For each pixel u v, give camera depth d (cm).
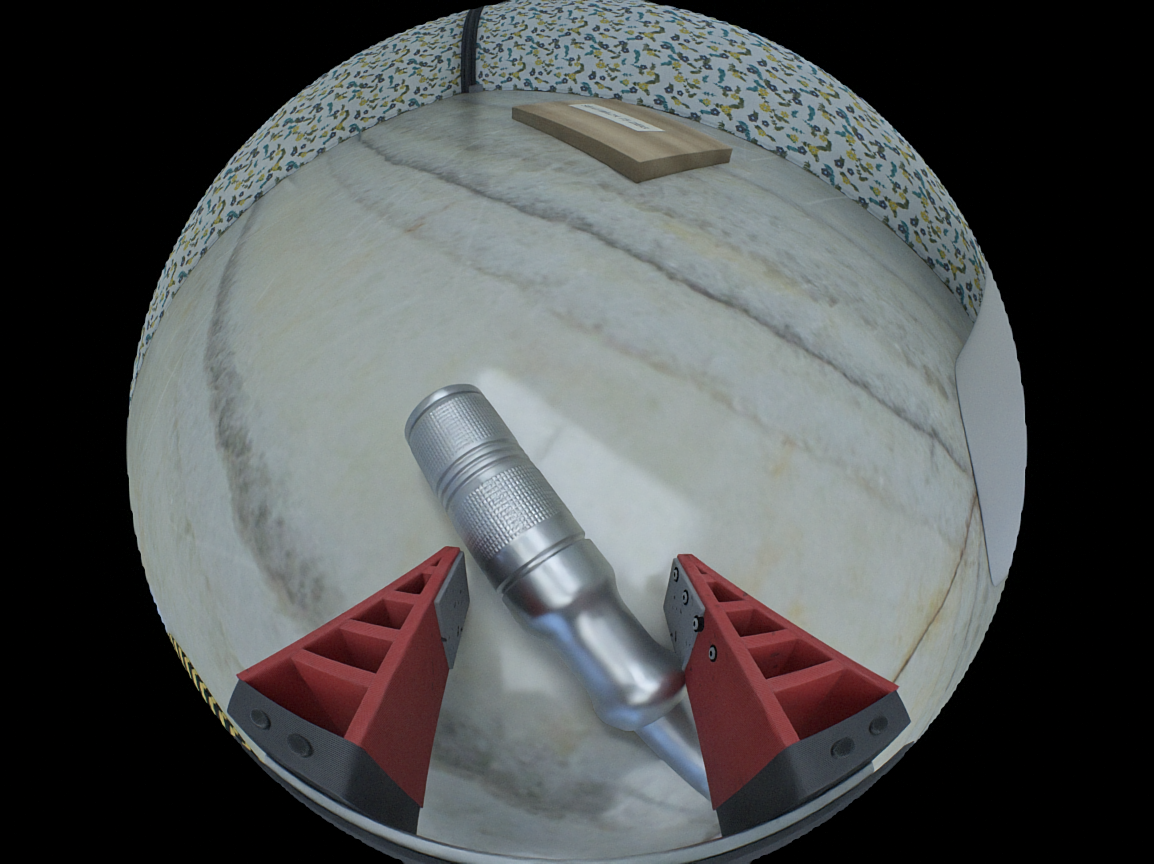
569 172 21.6
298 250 18.2
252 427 12.3
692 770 6.5
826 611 10.2
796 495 12.0
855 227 23.6
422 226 18.2
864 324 16.7
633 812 7.2
